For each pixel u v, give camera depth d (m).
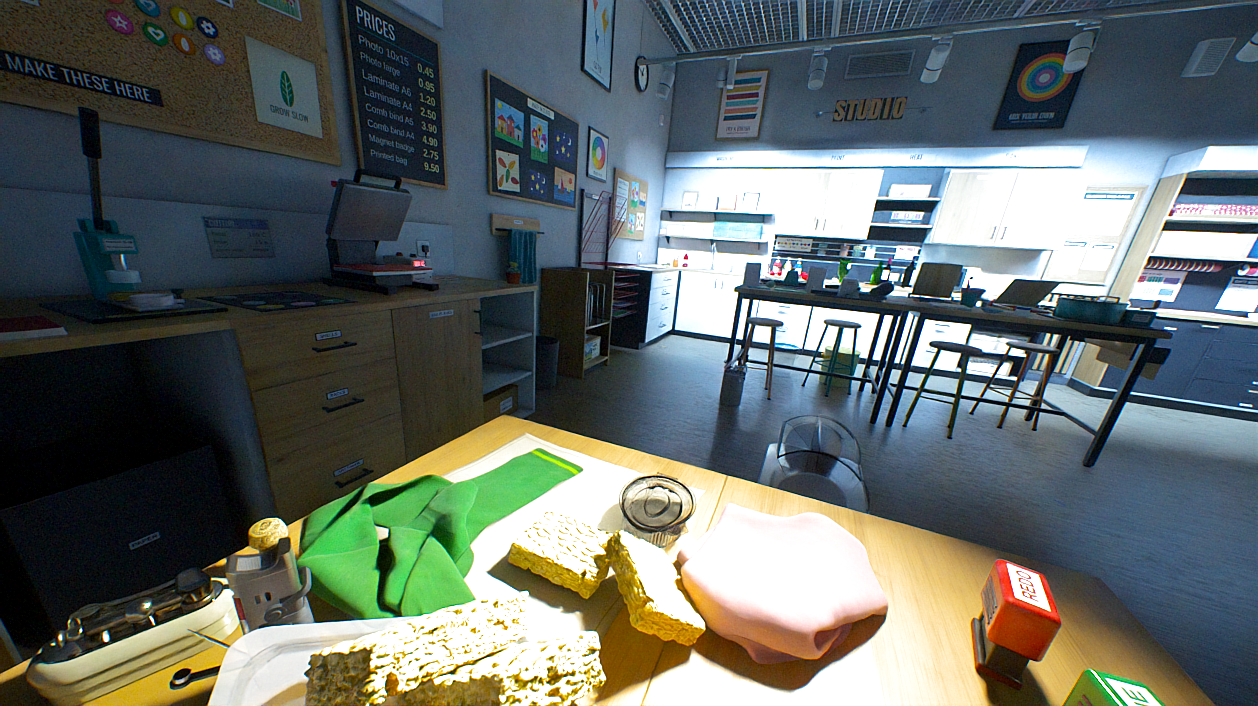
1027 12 3.922
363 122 1.932
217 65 1.450
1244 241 3.578
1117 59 3.786
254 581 0.225
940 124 4.397
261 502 1.290
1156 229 3.769
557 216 3.549
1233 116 3.604
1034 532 1.933
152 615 0.252
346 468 1.506
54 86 1.160
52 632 1.012
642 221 5.227
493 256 2.930
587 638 0.178
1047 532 1.940
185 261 1.478
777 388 3.728
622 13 3.863
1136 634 0.331
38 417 1.246
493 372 2.469
